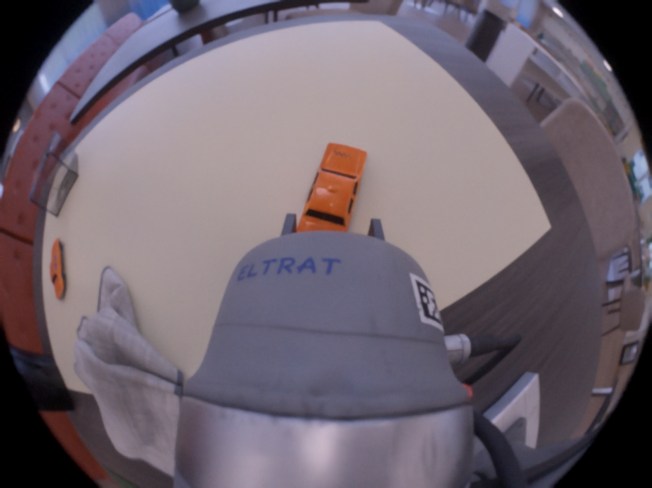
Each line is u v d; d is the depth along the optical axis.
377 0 0.614
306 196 0.146
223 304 0.062
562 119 0.288
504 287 0.133
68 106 0.424
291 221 0.097
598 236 0.261
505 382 0.113
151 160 0.156
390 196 0.147
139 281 0.129
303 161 0.153
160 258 0.134
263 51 0.197
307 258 0.061
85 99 0.234
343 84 0.177
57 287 0.106
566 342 0.115
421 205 0.146
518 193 0.153
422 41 0.220
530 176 0.161
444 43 0.227
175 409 0.101
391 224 0.142
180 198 0.146
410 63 0.195
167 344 0.119
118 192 0.148
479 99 0.186
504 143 0.168
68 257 0.130
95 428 0.073
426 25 0.250
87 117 0.639
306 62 0.188
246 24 1.529
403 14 1.714
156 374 0.103
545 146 0.178
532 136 0.179
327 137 0.159
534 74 0.695
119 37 0.698
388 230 0.141
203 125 0.164
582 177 0.296
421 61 0.199
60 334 0.103
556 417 0.086
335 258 0.061
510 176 0.158
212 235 0.139
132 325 0.115
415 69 0.191
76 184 0.154
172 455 0.089
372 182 0.150
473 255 0.138
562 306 0.126
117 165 0.157
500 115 0.182
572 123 0.259
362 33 0.215
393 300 0.055
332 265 0.060
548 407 0.095
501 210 0.148
